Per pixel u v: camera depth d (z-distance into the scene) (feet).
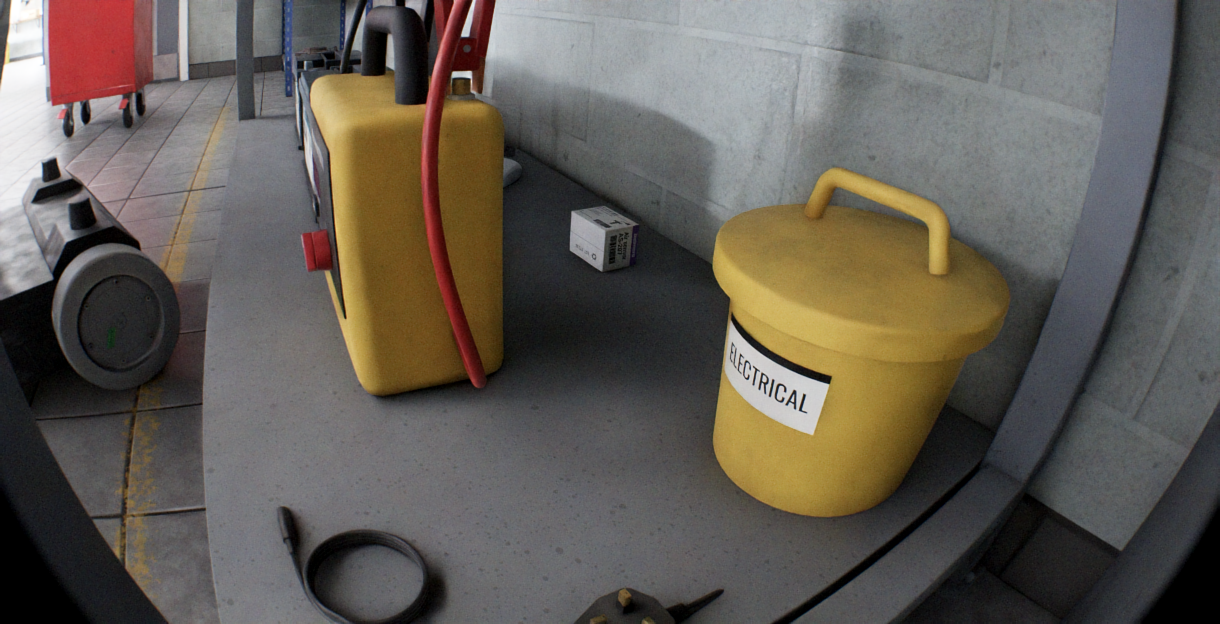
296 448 1.262
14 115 7.568
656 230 2.967
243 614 0.765
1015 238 1.435
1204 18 0.834
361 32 10.153
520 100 4.169
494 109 1.442
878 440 1.086
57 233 1.812
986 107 1.472
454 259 1.473
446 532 1.103
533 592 0.979
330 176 1.336
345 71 2.161
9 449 0.167
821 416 1.094
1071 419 1.264
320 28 12.264
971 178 1.546
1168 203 1.010
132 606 0.238
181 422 1.853
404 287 1.424
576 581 1.016
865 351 0.963
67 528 0.200
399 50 1.360
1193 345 0.936
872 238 1.217
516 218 2.898
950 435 1.457
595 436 1.468
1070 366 1.127
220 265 2.114
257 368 1.538
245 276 2.060
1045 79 1.290
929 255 1.100
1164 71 0.857
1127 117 0.962
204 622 1.065
